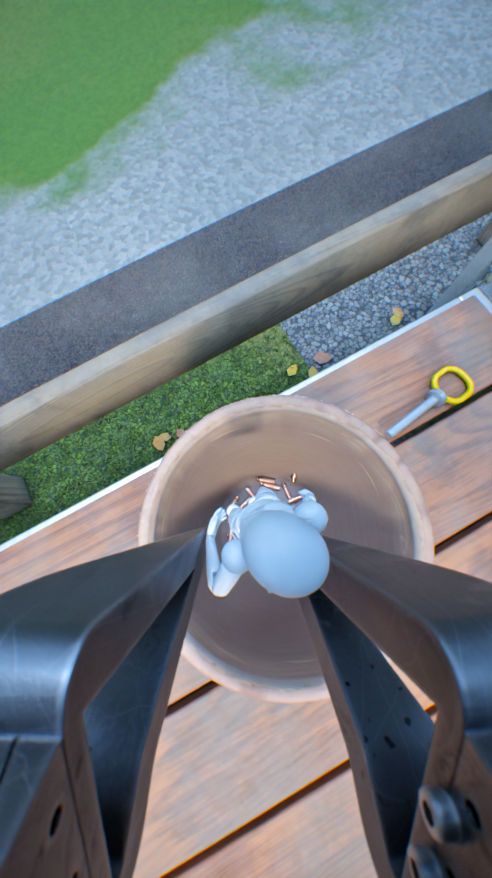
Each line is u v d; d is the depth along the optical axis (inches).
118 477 38.09
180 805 12.77
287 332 41.53
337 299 42.35
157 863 12.34
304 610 3.44
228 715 13.45
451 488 15.21
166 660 2.71
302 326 41.65
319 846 12.21
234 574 3.11
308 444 11.49
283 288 22.13
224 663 7.45
